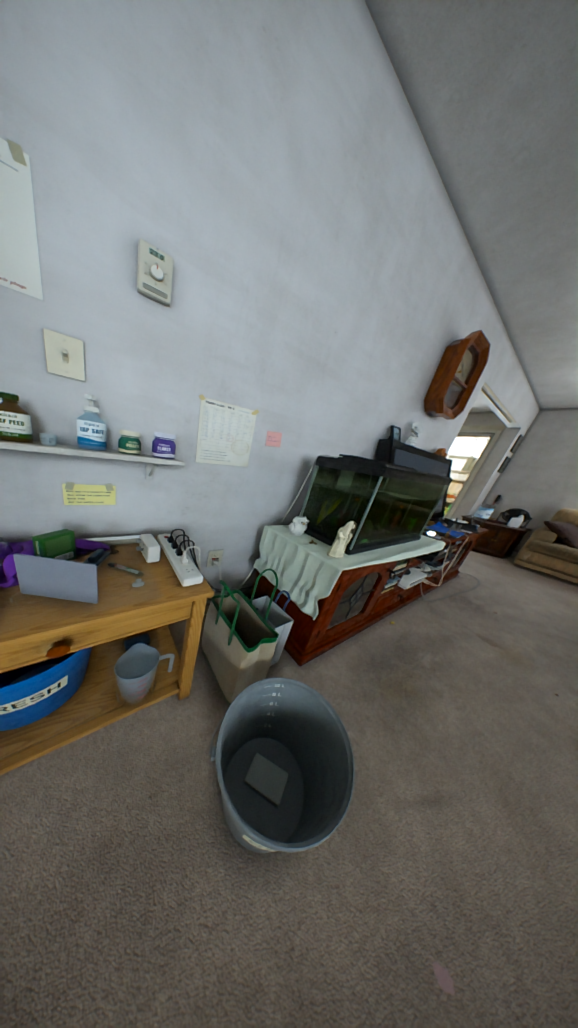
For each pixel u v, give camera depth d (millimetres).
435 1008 356
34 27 382
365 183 751
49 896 394
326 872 459
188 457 823
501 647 1205
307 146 633
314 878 451
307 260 756
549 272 1186
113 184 490
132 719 656
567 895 477
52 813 478
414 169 817
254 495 1060
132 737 617
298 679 854
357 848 494
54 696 570
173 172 526
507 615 1528
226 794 406
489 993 372
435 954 396
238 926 394
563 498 2926
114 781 535
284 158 618
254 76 530
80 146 450
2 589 480
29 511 648
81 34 405
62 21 392
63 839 450
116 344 597
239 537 1122
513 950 410
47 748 532
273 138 591
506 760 700
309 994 352
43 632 398
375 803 566
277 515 1200
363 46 608
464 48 615
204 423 801
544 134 739
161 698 673
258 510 1113
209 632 831
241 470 965
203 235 598
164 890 415
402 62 650
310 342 885
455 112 723
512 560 2802
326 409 1072
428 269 1042
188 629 616
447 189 916
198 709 707
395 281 974
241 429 885
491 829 553
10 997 322
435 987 371
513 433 2988
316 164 661
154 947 367
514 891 472
